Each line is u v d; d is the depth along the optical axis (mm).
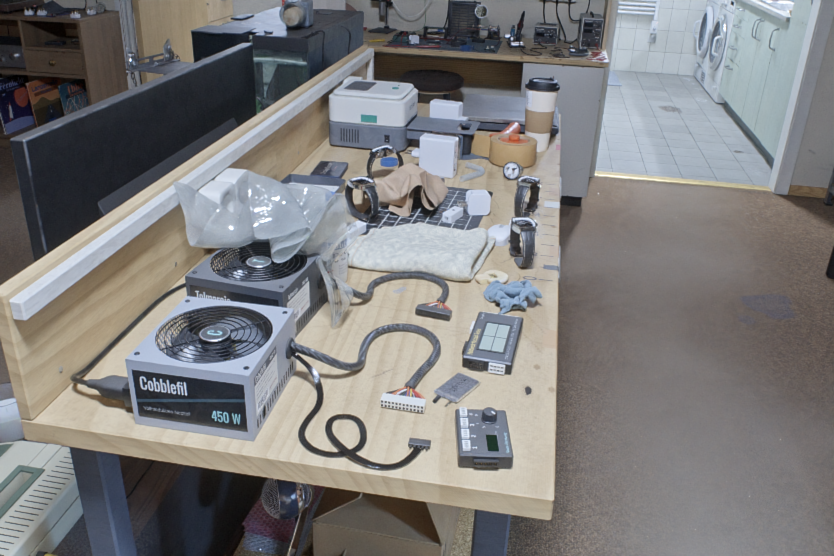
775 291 3131
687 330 2810
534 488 773
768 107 4773
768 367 2595
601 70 3581
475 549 847
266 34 1972
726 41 6085
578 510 1944
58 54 4205
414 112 1867
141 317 1049
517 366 979
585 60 3559
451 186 1602
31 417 841
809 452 2184
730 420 2313
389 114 1763
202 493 1486
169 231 1118
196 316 896
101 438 835
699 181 4406
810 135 4097
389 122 1771
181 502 1392
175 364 801
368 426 856
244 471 818
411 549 1349
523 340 1039
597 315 2892
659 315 2909
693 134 5360
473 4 3980
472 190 1446
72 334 900
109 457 915
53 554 1142
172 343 841
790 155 4149
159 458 832
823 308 3007
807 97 4005
